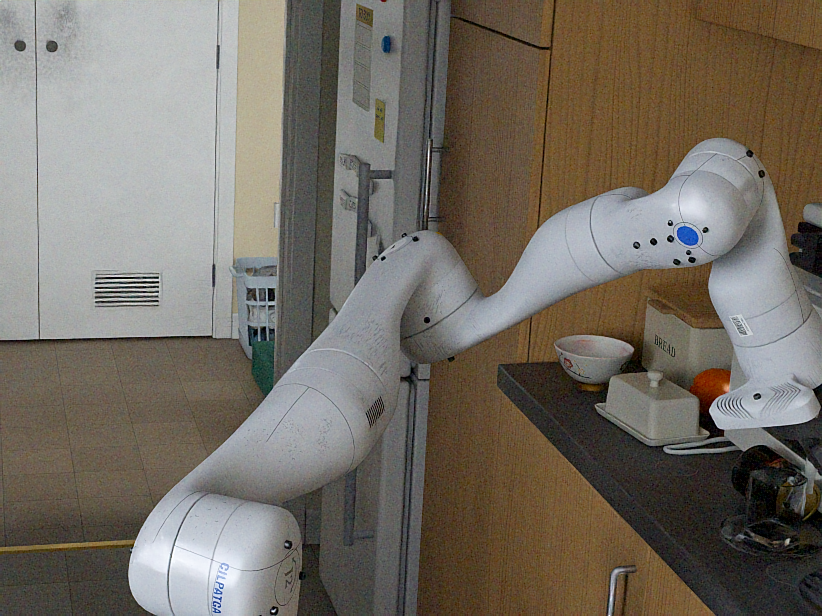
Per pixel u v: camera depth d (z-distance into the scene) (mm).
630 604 2040
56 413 4901
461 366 2874
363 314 1343
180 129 5519
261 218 5675
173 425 4851
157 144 5514
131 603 3694
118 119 5458
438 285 1427
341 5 3422
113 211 5539
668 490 2051
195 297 5694
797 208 2620
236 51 5480
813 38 2116
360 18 3251
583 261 1312
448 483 2970
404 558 3231
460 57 2844
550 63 2453
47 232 5502
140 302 5656
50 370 5299
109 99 5433
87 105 5420
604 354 2477
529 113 2490
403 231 3029
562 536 2277
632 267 1299
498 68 2636
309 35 3712
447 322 1433
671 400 2211
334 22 3732
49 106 5390
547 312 2560
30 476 4403
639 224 1256
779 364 1279
